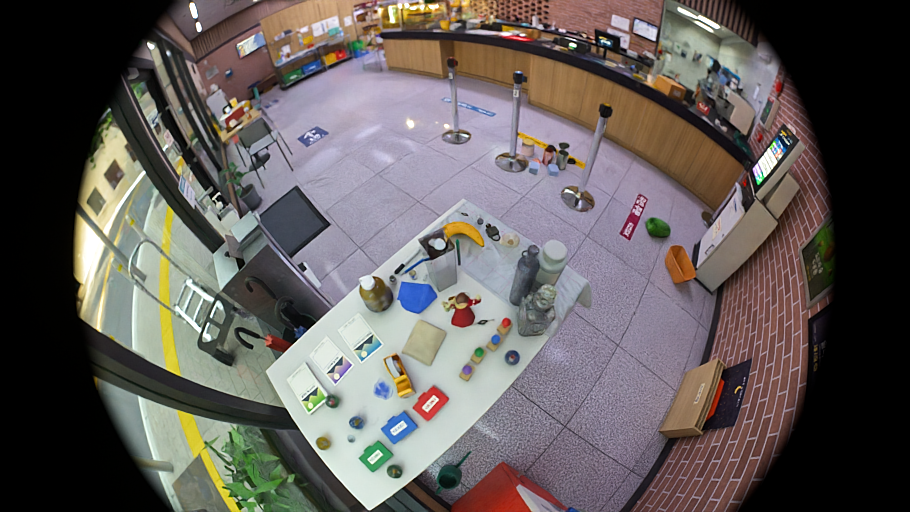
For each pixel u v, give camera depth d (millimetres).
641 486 841
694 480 498
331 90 4196
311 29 4394
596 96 2381
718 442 543
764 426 299
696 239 1816
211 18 2070
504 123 2844
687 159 1972
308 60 5037
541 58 2494
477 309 849
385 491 534
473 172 2350
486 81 3671
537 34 2604
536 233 1937
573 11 2935
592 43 2958
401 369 746
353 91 3934
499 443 1188
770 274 759
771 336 559
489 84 3609
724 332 1110
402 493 823
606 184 2218
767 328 625
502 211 2071
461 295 700
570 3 2827
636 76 1926
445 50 3448
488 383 717
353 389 717
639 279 1661
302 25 4116
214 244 1178
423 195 2218
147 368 216
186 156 1225
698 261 1556
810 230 372
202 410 359
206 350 1135
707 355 1189
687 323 1415
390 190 2285
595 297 1622
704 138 1643
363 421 641
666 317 1472
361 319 846
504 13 3842
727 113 1617
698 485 444
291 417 714
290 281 1084
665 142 2085
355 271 1844
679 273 1508
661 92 1754
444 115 3019
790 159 441
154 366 243
